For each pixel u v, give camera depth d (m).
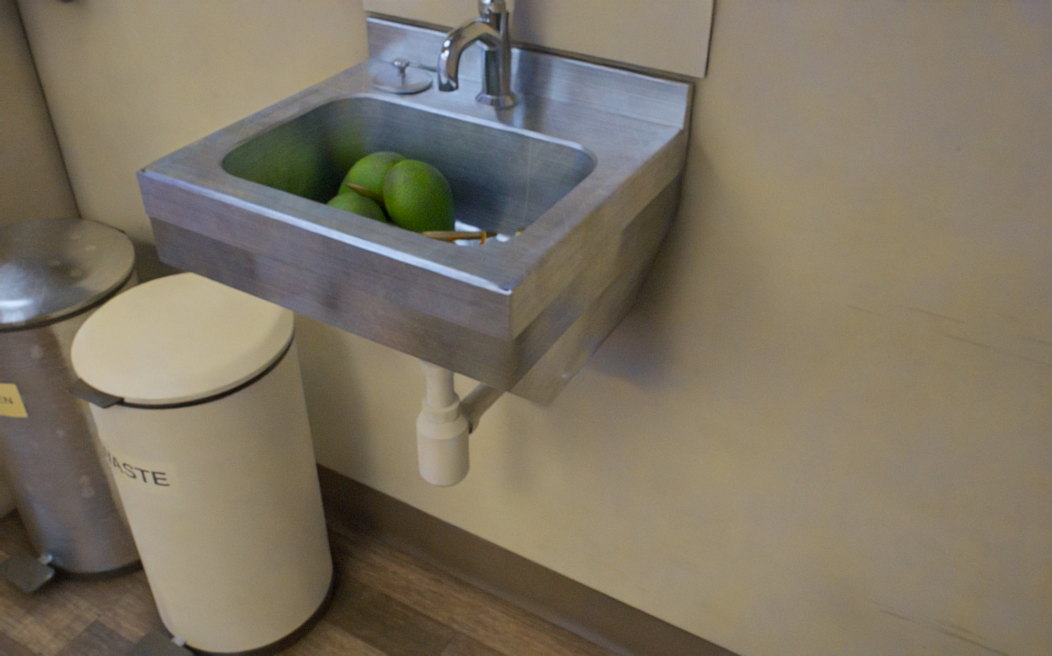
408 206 0.924
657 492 1.248
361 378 1.449
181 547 1.279
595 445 1.262
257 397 1.194
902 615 1.141
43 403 1.334
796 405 1.064
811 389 1.043
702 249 1.022
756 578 1.236
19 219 1.518
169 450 1.174
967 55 0.794
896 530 1.082
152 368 1.138
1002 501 0.993
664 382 1.145
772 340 1.036
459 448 1.100
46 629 1.471
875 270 0.934
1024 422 0.935
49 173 1.541
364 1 1.076
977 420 0.960
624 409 1.202
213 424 1.168
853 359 0.997
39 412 1.341
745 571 1.239
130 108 1.401
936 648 1.141
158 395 1.123
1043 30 0.757
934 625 1.124
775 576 1.216
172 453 1.177
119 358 1.152
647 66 0.940
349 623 1.488
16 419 1.347
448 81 0.892
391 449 1.504
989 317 0.899
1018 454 0.956
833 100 0.870
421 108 0.988
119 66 1.364
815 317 0.994
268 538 1.317
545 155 0.936
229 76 1.259
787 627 1.253
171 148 1.399
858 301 0.960
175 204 0.849
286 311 1.264
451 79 0.892
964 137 0.828
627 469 1.255
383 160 0.975
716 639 1.338
